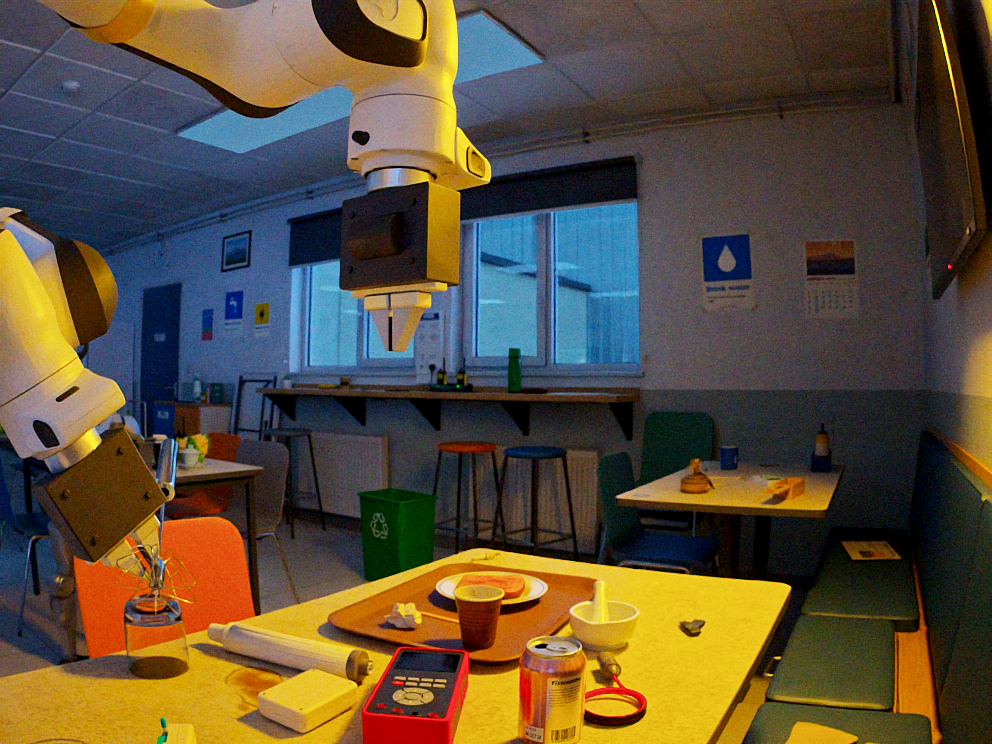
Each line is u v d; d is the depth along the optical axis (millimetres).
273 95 496
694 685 743
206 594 1297
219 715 637
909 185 2977
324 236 5155
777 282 3384
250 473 2695
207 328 6032
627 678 780
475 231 4581
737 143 3501
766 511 1903
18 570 3094
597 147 3970
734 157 3512
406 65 481
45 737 513
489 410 4335
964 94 895
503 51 3029
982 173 1100
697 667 798
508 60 3127
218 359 5922
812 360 3273
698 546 2629
